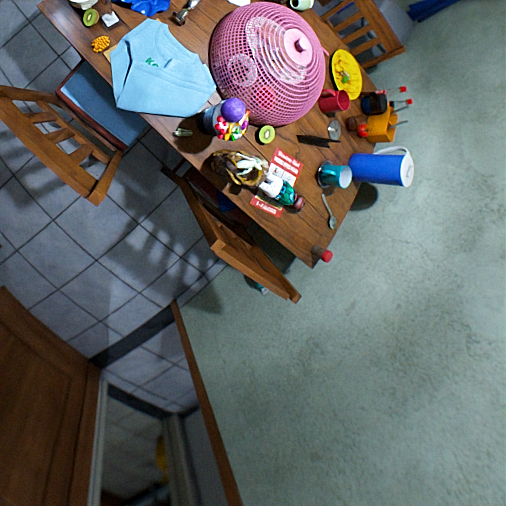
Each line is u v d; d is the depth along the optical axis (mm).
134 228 1120
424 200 339
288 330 382
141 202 1175
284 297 331
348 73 685
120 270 1018
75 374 565
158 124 608
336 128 614
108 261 1035
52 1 711
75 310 885
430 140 443
